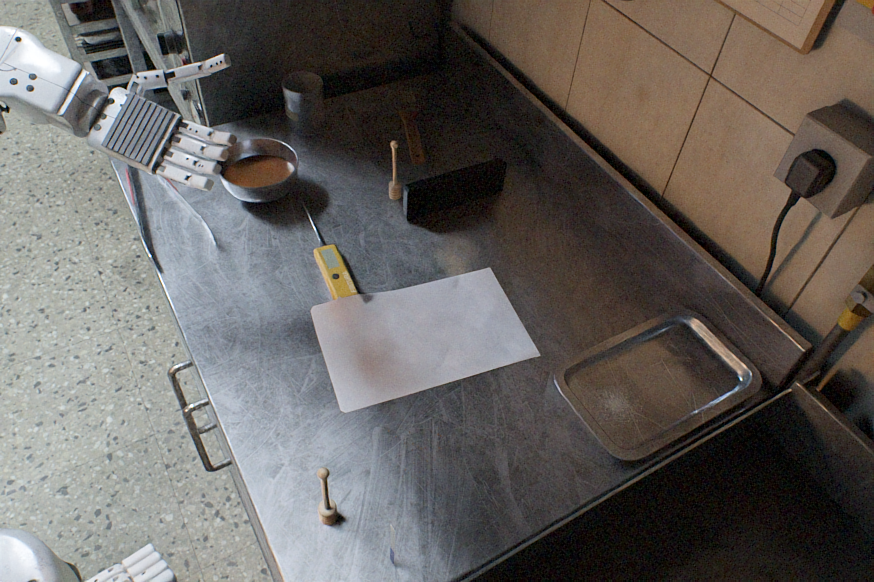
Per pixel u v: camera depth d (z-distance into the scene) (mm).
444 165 1207
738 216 929
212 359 898
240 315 950
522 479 819
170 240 1034
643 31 962
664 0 913
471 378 909
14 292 2074
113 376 1907
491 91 1283
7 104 791
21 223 2264
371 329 949
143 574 621
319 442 831
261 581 1579
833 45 737
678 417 894
